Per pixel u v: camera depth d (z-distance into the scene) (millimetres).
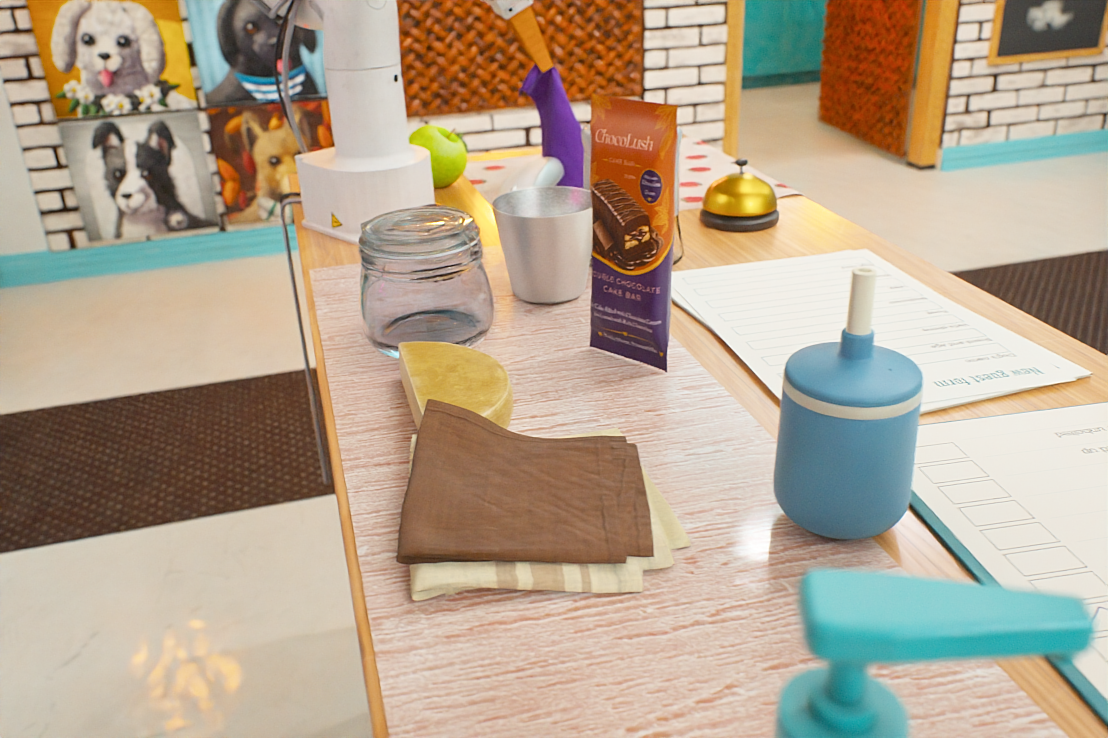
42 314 3470
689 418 676
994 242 3737
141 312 3449
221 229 3890
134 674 1820
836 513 521
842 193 4397
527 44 1118
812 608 217
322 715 1709
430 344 733
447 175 1207
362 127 1030
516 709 442
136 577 2084
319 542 2170
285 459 2494
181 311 3442
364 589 524
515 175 1117
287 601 1992
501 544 529
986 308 828
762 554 537
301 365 3001
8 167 3589
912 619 212
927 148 4632
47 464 2520
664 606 501
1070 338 769
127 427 2682
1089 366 724
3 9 3386
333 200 1057
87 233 3735
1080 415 653
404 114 1059
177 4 3496
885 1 4697
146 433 2647
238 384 2893
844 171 4723
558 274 852
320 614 1951
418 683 459
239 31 3586
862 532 525
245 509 2295
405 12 3735
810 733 228
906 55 4576
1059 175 4512
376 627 496
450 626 494
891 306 828
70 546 2195
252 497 2341
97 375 2997
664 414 683
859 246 979
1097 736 417
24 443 2625
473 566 520
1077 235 3770
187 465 2487
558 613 500
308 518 2256
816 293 860
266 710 1725
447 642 484
